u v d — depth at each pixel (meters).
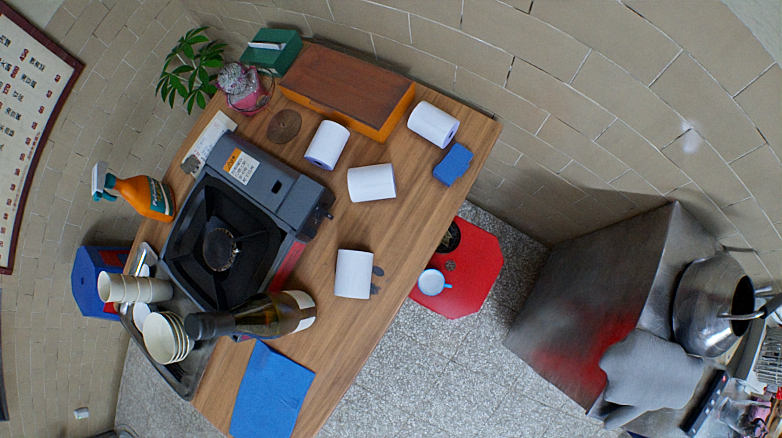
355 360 0.564
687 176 0.395
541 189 0.853
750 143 0.222
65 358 0.791
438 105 0.653
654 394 0.351
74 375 0.854
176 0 0.793
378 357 1.256
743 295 0.324
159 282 0.572
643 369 0.365
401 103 0.609
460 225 0.881
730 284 0.295
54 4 0.302
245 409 0.548
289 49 0.673
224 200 0.571
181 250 0.559
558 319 0.786
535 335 0.876
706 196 0.385
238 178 0.557
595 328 0.570
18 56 0.263
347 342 0.572
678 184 0.430
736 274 0.296
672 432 0.356
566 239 1.073
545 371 0.671
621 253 0.623
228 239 0.550
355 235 0.612
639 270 0.511
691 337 0.346
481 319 1.256
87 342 0.972
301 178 0.553
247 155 0.565
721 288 0.308
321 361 0.567
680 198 0.454
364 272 0.543
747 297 0.306
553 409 1.135
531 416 1.140
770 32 0.091
